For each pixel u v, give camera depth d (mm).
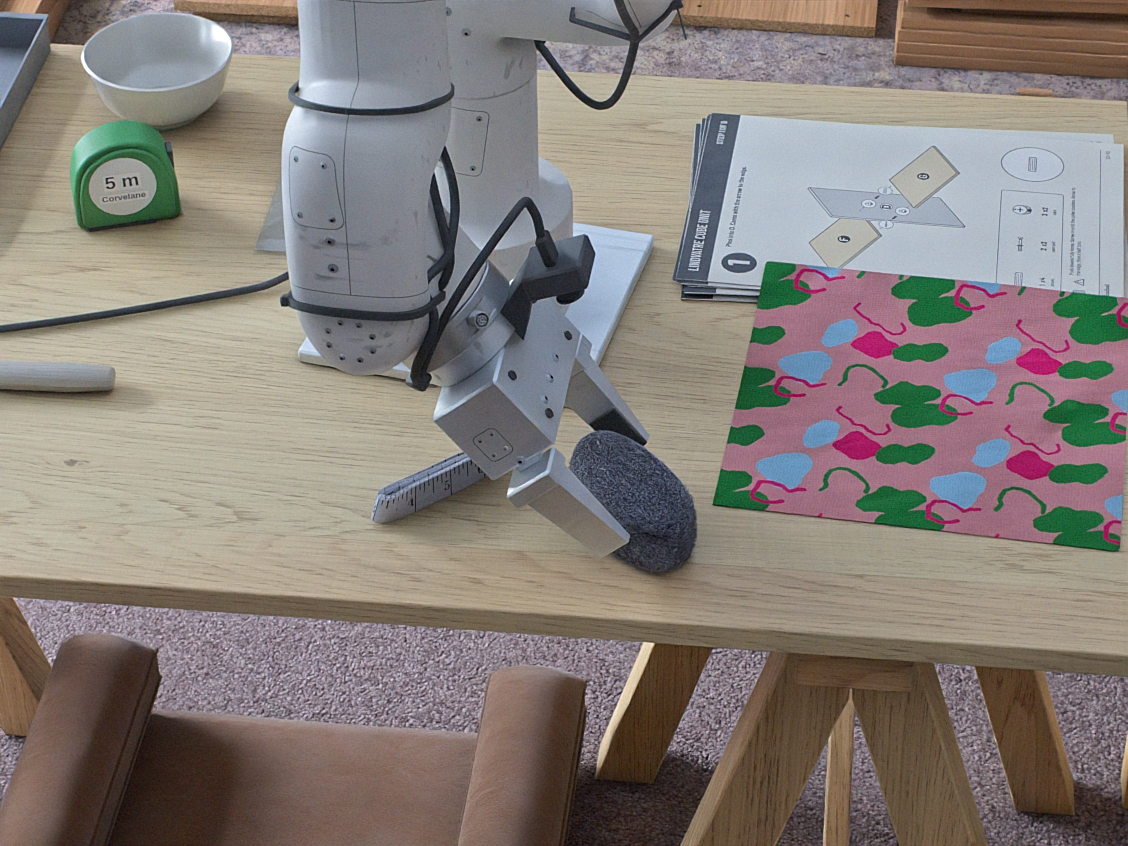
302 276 1502
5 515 1687
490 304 1577
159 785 2344
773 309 1844
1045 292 1843
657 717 2340
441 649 2523
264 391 1783
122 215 1920
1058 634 1601
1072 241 1897
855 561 1651
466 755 2373
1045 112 2041
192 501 1697
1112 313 1830
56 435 1748
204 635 2539
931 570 1645
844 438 1741
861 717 1734
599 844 2336
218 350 1817
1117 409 1763
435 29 1471
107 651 2330
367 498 1699
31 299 1862
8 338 1828
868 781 2392
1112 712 2457
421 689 2483
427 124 1478
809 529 1674
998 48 3273
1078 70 3277
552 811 2205
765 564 1650
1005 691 2279
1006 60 3281
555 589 1633
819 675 1650
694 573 1643
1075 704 2465
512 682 2303
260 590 1633
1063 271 1869
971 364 1800
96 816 2223
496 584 1636
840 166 1971
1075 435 1742
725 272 1869
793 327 1832
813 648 1611
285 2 3364
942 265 1875
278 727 2400
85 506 1694
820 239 1900
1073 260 1879
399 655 2517
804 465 1720
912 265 1875
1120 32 3246
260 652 2521
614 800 2375
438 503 1695
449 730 2442
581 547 1662
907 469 1717
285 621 2554
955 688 2481
